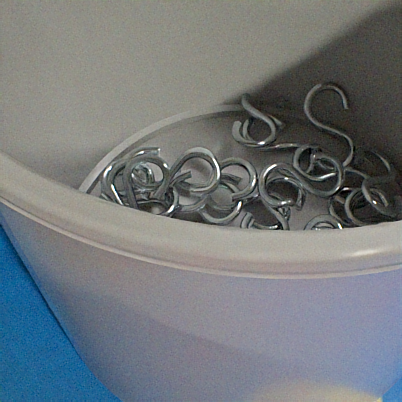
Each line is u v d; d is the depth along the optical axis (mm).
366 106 499
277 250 205
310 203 500
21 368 450
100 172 507
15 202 219
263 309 253
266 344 282
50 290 326
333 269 208
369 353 311
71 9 424
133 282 255
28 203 216
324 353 295
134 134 523
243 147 523
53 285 312
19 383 445
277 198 497
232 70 513
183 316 268
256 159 518
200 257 207
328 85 497
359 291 246
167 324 279
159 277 245
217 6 474
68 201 213
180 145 524
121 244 211
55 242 259
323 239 207
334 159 496
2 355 454
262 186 483
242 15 480
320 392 344
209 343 286
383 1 440
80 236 217
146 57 485
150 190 482
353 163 516
